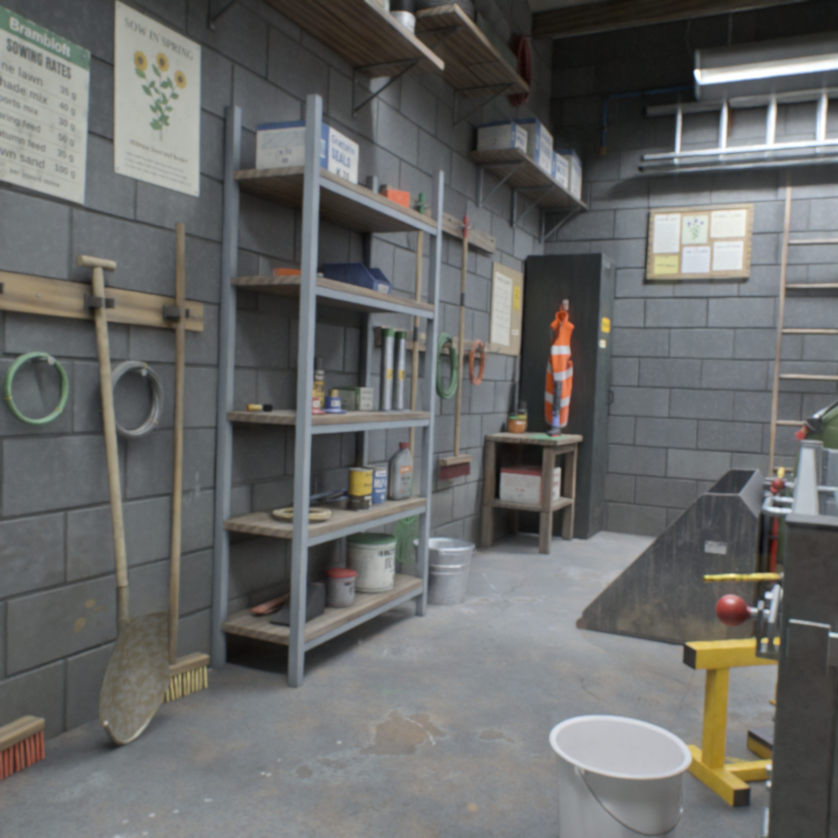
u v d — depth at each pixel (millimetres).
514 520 5366
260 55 2784
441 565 3567
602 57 5554
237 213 2658
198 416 2602
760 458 5184
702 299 5312
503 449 5237
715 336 5283
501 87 4171
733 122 5205
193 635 2639
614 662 2931
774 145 4962
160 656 2222
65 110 2077
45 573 2107
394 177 3703
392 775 2027
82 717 2244
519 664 2870
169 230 2448
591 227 5615
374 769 2054
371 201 2831
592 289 5201
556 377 5134
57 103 2054
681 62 5332
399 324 3829
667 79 5373
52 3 2032
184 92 2461
